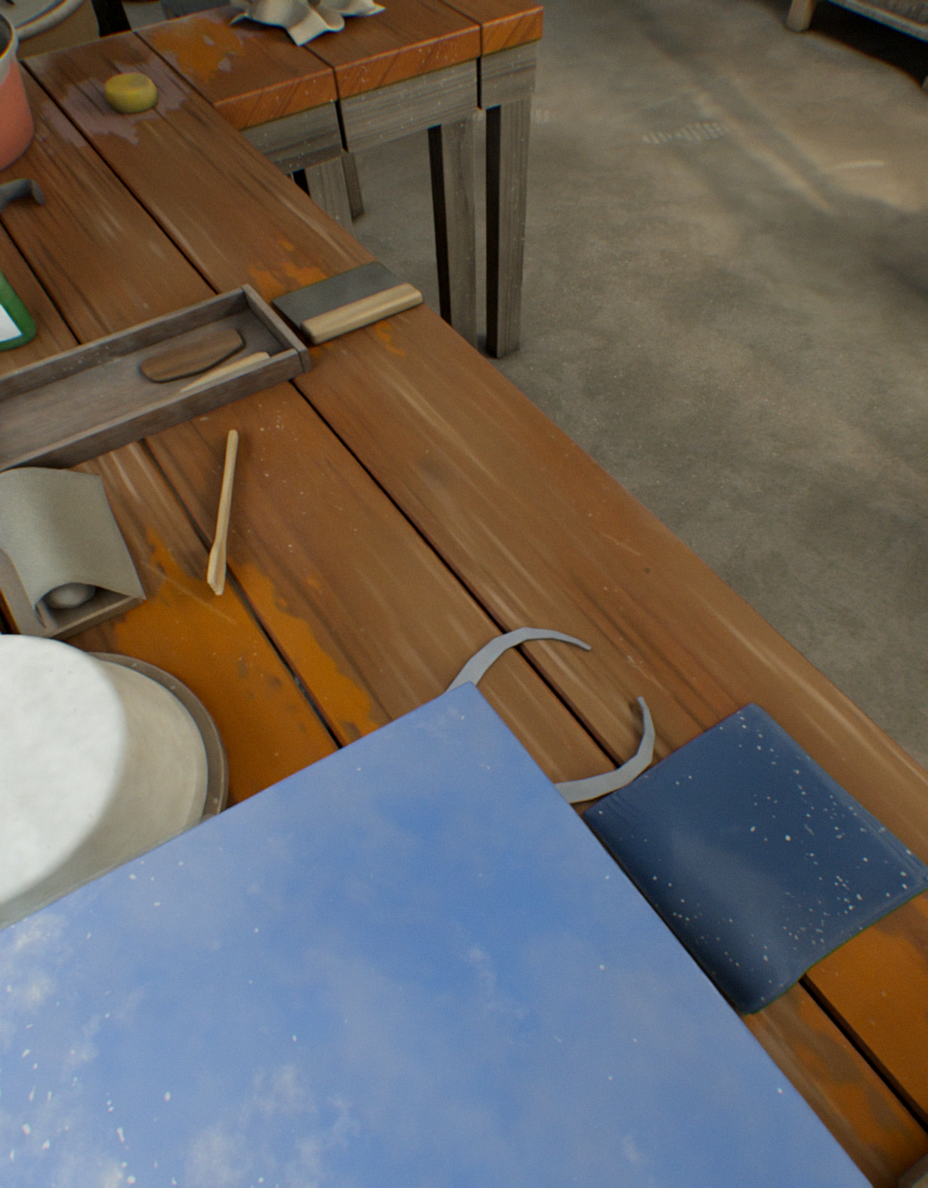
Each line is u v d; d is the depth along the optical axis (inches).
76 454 26.02
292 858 10.28
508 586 23.30
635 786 19.55
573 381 66.92
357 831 10.45
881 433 62.79
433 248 77.76
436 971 9.49
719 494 59.83
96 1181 8.45
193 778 19.23
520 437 26.53
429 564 23.81
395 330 29.70
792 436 62.86
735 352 68.39
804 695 21.13
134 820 17.01
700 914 17.61
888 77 93.96
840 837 18.79
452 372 28.36
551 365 68.07
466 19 44.13
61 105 40.12
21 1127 8.74
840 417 63.86
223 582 23.45
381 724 21.03
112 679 17.80
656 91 93.71
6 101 34.99
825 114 89.78
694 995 9.27
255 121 41.40
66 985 9.51
